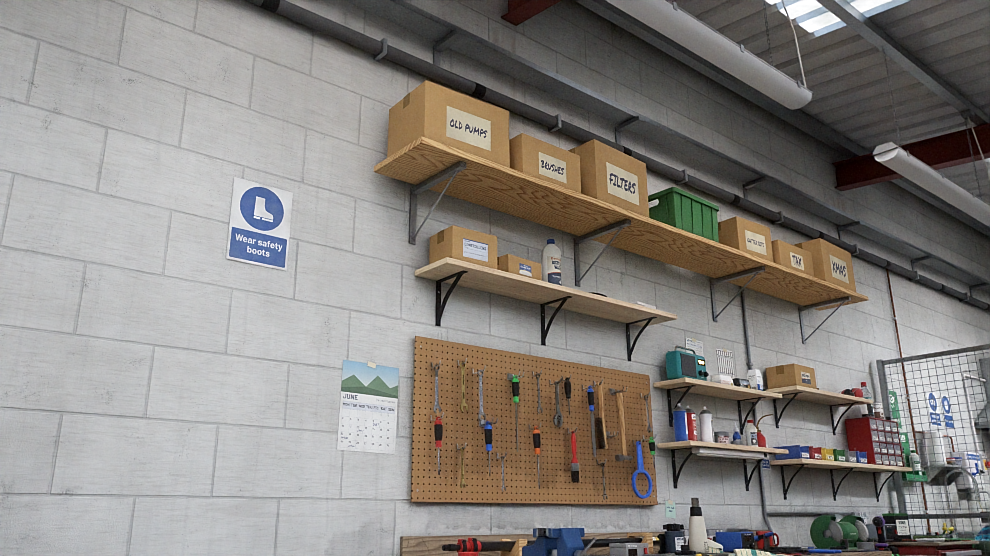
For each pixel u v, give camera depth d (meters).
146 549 2.312
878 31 4.434
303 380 2.761
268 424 2.641
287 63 3.027
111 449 2.315
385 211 3.163
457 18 3.698
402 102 3.134
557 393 3.443
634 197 3.684
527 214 3.560
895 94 5.227
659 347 4.100
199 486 2.451
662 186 4.461
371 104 3.246
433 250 3.202
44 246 2.326
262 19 3.001
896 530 4.910
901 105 5.382
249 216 2.771
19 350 2.222
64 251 2.359
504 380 3.328
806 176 5.660
